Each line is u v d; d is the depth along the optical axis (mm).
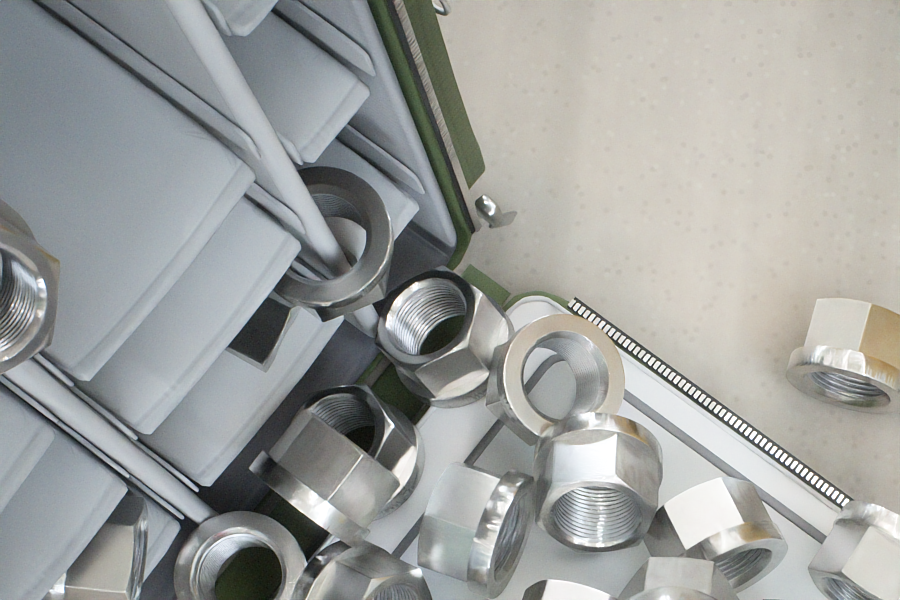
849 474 624
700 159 642
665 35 649
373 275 533
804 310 633
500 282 636
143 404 516
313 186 537
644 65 648
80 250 473
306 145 496
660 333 632
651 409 612
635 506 583
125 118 476
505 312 620
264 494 615
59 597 544
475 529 571
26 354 415
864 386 620
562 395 613
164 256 473
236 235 523
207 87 444
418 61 500
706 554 568
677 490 608
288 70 499
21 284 419
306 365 582
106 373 518
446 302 613
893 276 634
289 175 488
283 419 618
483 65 648
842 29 649
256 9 427
